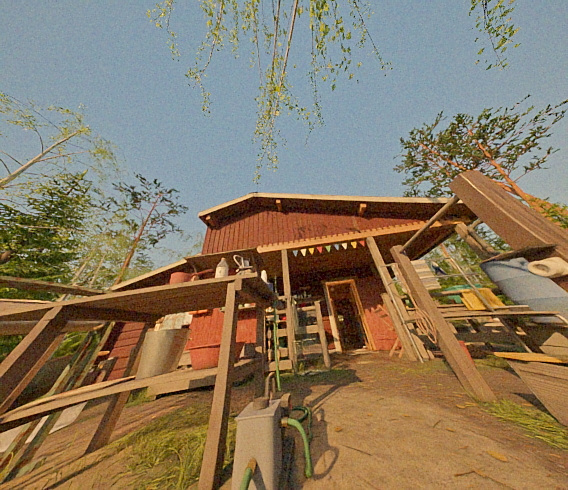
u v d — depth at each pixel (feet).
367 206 12.815
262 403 2.110
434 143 65.722
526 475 2.174
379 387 4.759
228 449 2.546
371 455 2.302
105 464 3.276
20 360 3.176
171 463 2.801
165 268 17.297
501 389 4.565
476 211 3.118
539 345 7.788
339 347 14.682
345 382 5.548
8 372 3.096
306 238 12.626
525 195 42.650
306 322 10.568
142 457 3.116
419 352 8.330
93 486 2.844
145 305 4.208
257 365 3.896
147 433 4.048
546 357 3.291
